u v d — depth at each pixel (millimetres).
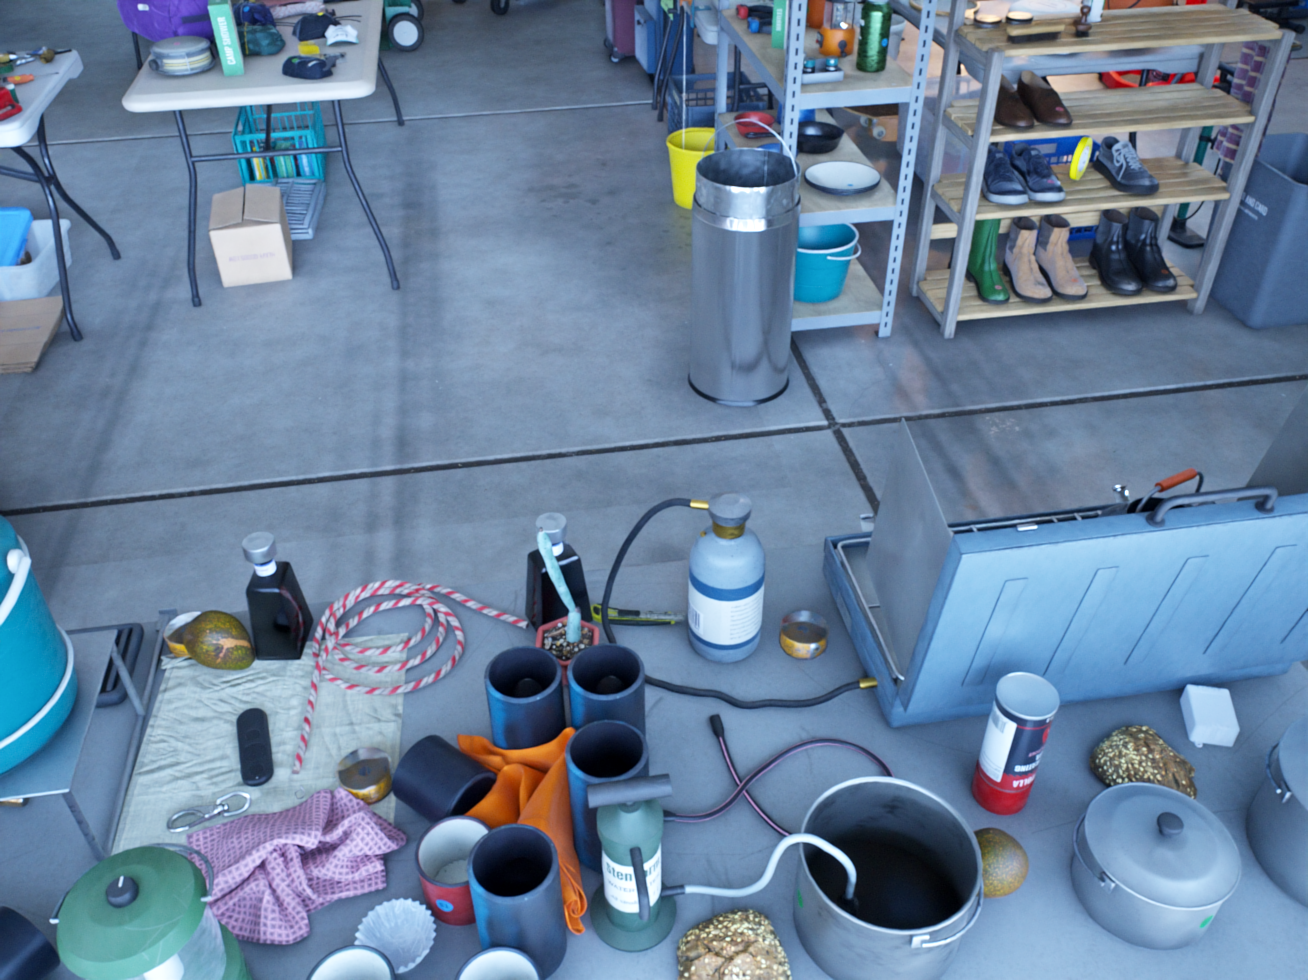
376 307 3831
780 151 3198
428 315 3780
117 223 4412
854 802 1204
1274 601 1254
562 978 1145
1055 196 3371
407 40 6108
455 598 1590
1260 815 1233
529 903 1051
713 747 1378
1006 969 1146
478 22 6590
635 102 5447
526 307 3814
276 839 1209
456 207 4484
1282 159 3675
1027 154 3476
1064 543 1105
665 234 4255
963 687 1287
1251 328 3627
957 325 3672
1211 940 1167
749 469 3064
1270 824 1210
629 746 1224
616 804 1086
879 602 1403
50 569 2779
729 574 1390
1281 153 3661
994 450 3116
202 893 986
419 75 5822
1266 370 3424
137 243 4264
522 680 1383
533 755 1283
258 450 3171
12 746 1160
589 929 1188
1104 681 1331
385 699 1447
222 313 3814
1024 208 3389
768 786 1331
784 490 2987
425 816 1259
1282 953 1155
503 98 5516
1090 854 1167
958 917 1067
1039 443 3139
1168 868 1122
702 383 3332
